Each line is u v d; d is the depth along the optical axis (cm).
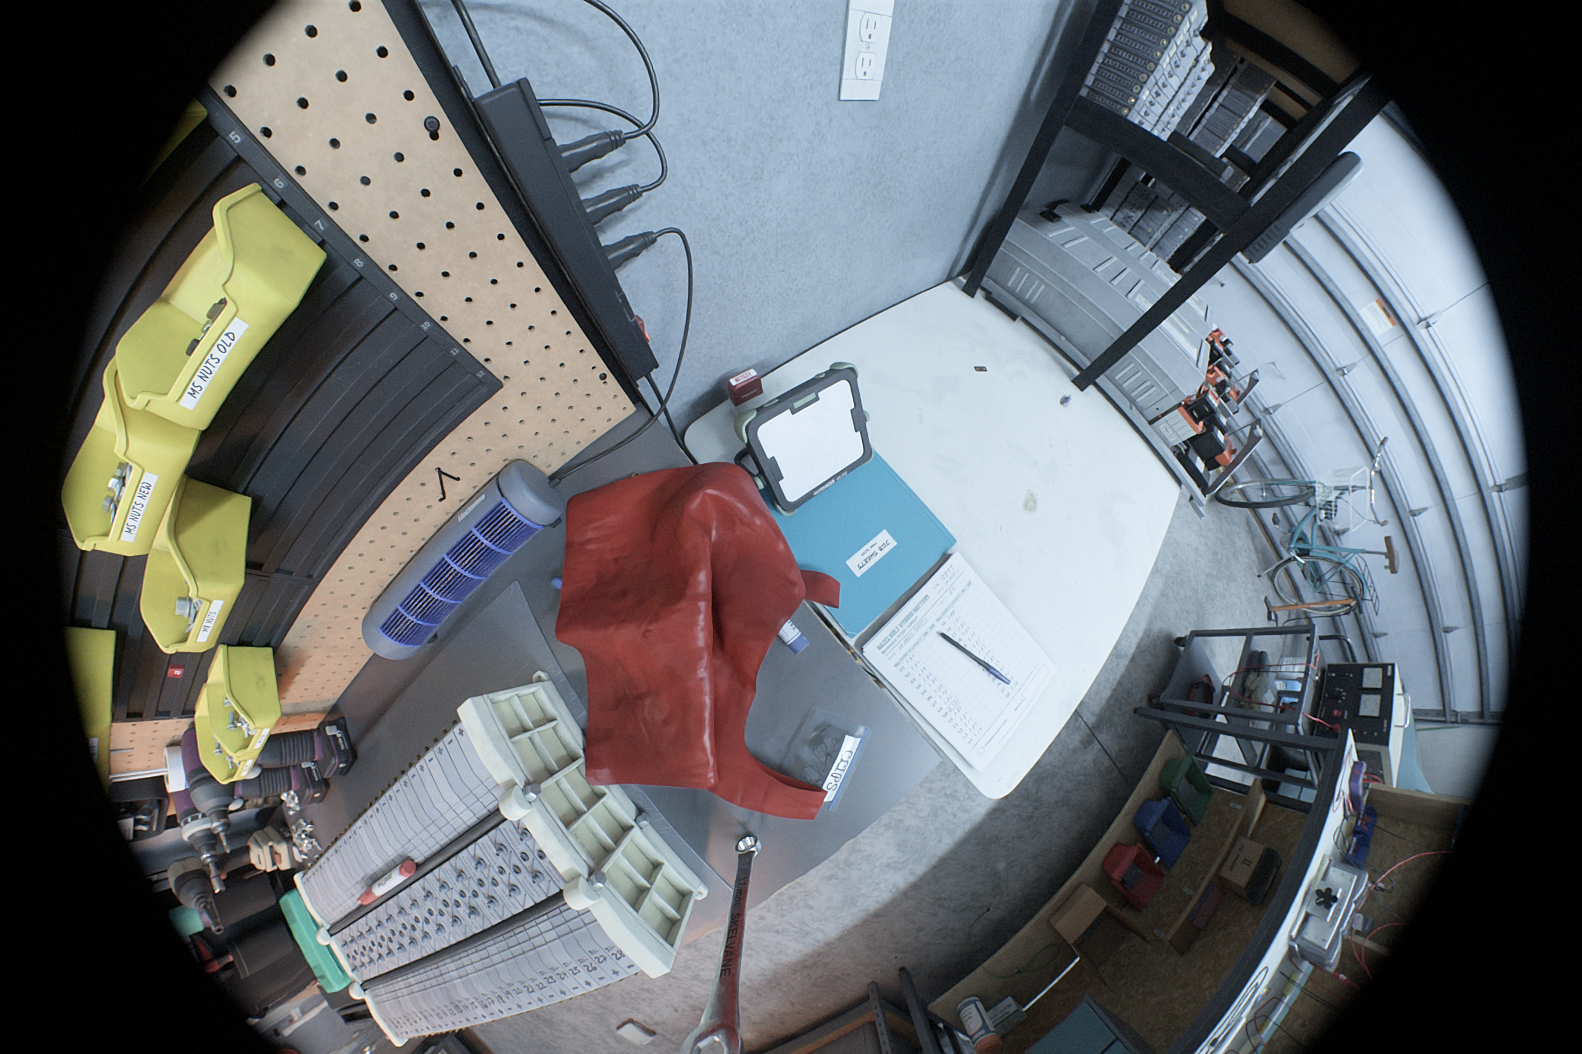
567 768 21.8
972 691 39.7
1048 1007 43.5
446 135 7.1
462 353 17.3
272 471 9.4
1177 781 67.8
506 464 28.8
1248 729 51.4
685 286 32.5
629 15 7.9
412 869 12.5
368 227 7.5
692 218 25.8
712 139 19.6
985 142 33.8
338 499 15.2
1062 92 21.5
